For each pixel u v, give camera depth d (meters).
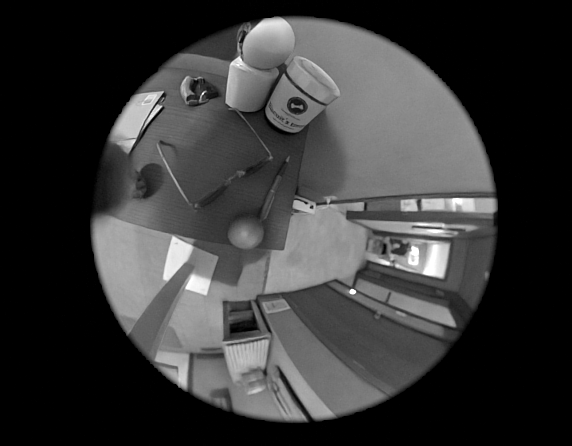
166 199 0.087
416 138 0.144
